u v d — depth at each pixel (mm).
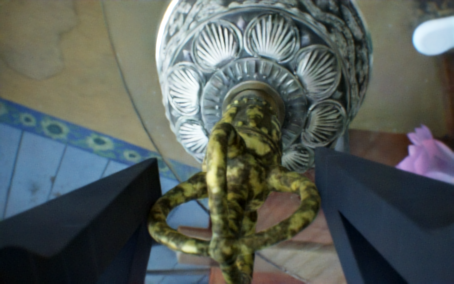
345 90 166
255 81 158
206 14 166
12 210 2048
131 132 1632
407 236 71
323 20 173
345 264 102
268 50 156
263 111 136
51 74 1477
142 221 106
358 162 102
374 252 97
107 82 1483
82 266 74
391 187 85
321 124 164
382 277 92
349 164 101
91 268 78
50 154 1759
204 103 164
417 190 82
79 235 74
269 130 130
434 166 414
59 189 1908
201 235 846
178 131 176
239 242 93
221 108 163
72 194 93
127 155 1717
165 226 102
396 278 92
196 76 163
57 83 1501
